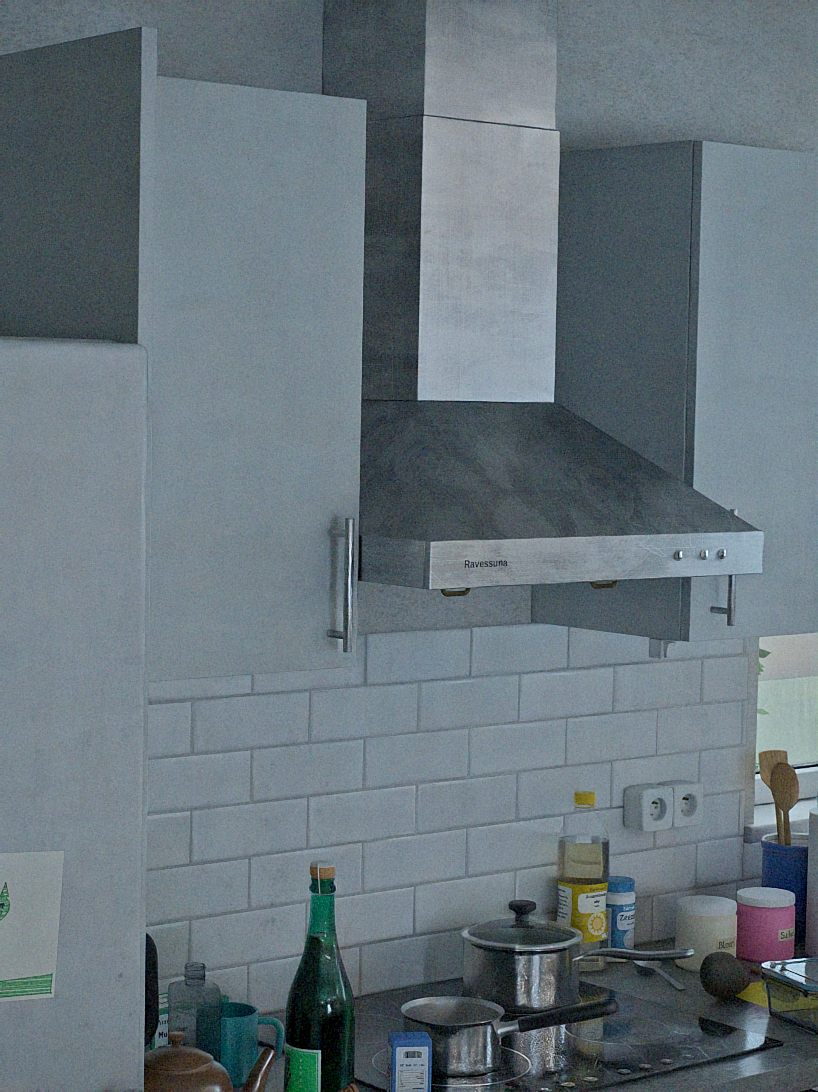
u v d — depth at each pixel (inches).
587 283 137.63
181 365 109.27
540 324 128.89
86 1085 93.10
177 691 126.03
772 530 135.74
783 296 135.12
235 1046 116.73
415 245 123.56
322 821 132.80
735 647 153.63
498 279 126.76
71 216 98.15
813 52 155.26
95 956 93.00
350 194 114.90
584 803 141.92
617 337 135.77
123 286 95.10
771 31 152.59
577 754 145.11
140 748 93.80
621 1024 129.49
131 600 93.06
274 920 131.09
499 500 118.40
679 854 151.46
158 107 107.62
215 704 127.65
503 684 140.92
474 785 139.95
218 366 110.59
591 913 141.71
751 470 134.30
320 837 132.78
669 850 150.85
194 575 110.45
